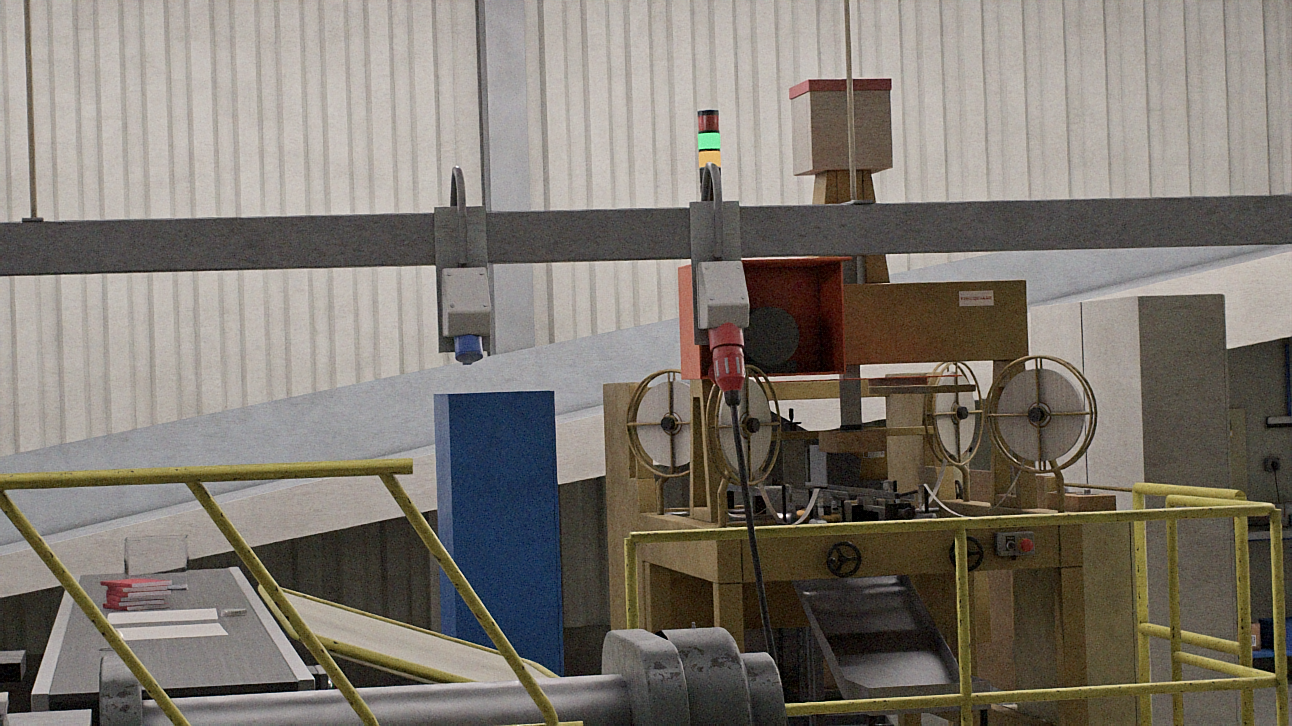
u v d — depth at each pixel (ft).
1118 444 42.691
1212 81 52.795
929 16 51.735
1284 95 53.137
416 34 49.887
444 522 37.739
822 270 29.121
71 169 48.689
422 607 49.894
